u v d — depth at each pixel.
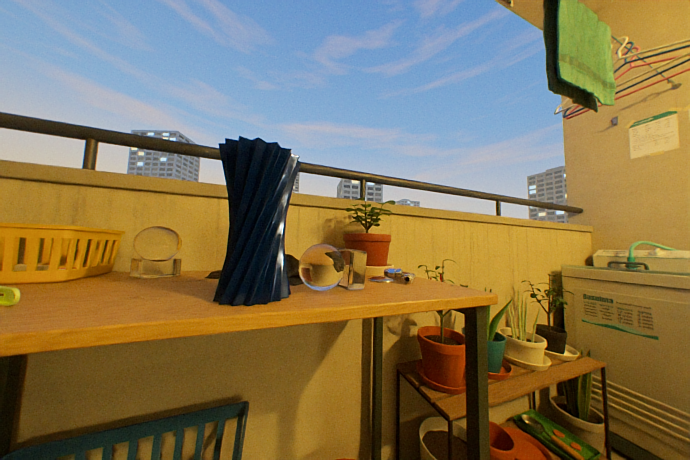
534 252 1.082
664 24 1.076
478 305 0.333
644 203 1.107
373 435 0.664
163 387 0.521
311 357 0.652
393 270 0.492
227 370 0.572
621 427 0.864
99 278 0.400
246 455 0.575
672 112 1.042
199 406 0.545
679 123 1.022
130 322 0.187
